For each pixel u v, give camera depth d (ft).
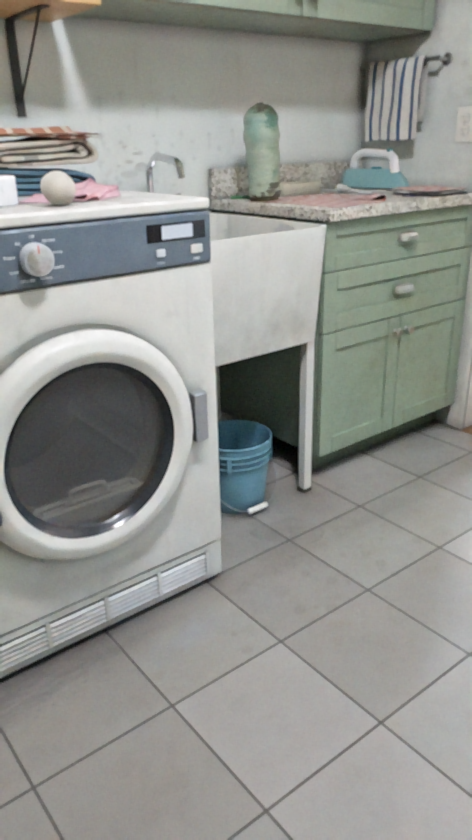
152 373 4.579
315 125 8.248
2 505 4.166
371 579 5.813
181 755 4.197
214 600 5.600
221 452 6.537
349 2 6.715
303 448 7.060
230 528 6.627
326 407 7.117
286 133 8.012
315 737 4.299
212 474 5.418
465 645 5.040
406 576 5.843
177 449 4.923
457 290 7.962
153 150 7.013
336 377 7.110
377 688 4.668
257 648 5.061
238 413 8.314
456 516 6.737
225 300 5.678
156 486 4.937
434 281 7.671
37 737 4.349
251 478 6.713
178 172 6.369
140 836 3.714
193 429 5.070
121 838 3.706
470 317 8.137
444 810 3.815
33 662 4.980
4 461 4.114
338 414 7.318
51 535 4.482
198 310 4.837
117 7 5.761
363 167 8.890
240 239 5.548
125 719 4.468
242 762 4.139
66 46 6.164
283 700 4.587
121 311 4.449
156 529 5.223
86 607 5.039
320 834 3.701
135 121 6.795
